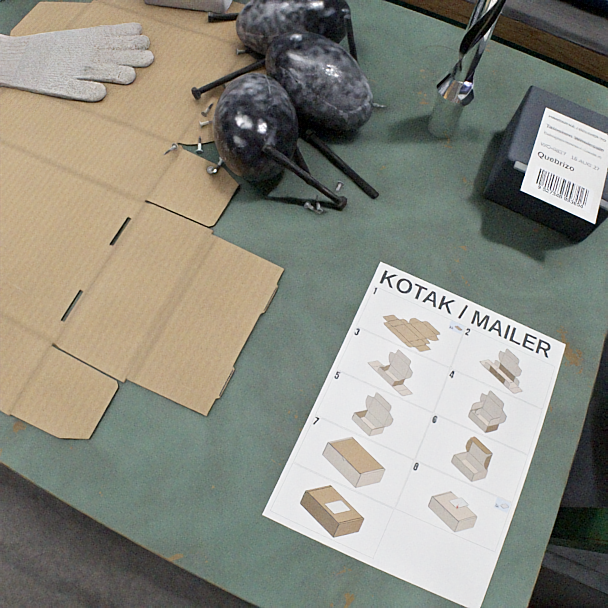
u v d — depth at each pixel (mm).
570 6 663
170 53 597
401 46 616
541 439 451
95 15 620
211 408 453
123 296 484
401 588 404
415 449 445
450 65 608
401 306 492
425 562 412
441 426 453
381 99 583
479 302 497
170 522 417
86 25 613
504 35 677
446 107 520
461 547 416
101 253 499
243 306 485
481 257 514
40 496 1205
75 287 486
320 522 421
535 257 517
